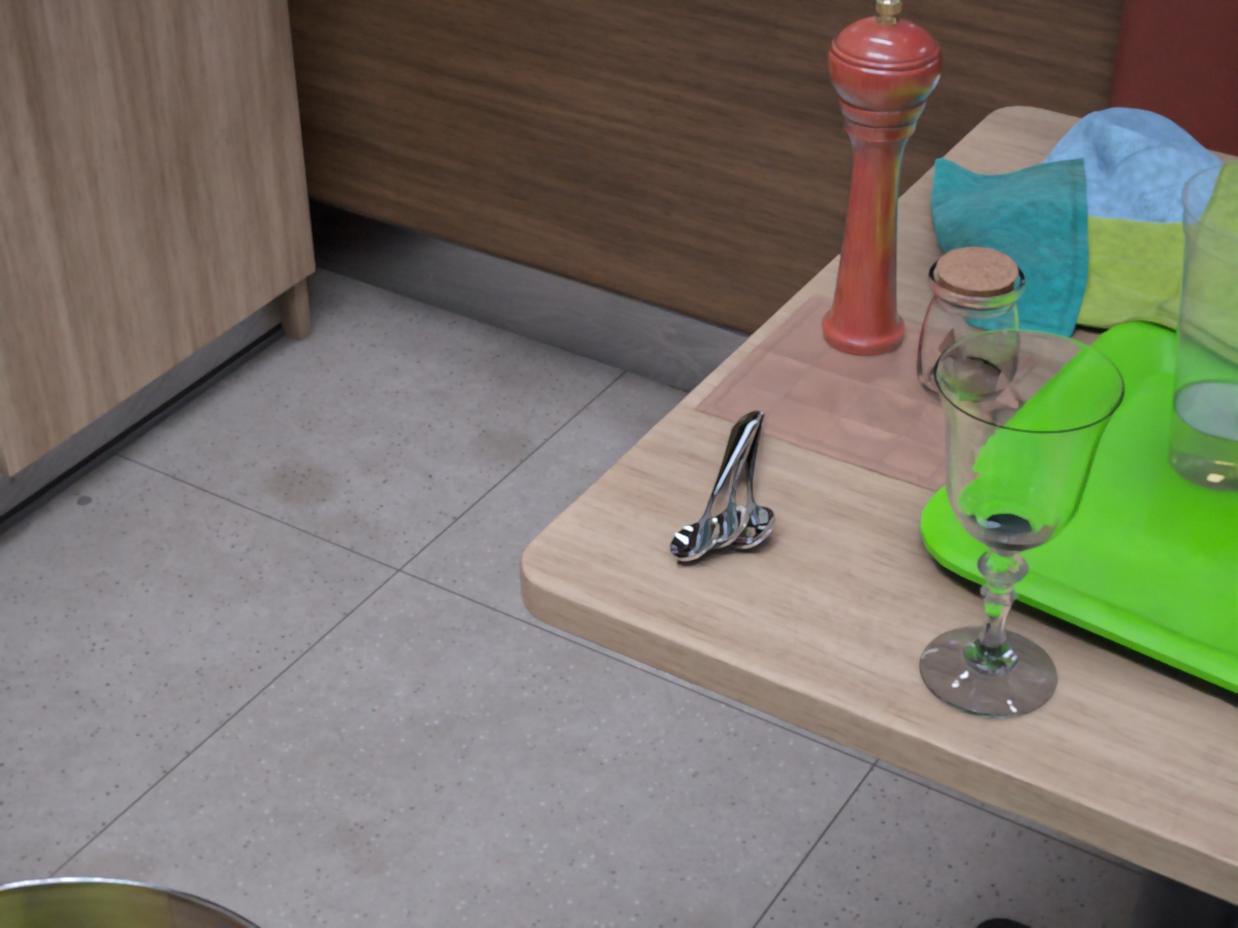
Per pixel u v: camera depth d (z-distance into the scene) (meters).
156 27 2.231
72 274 2.240
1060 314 1.290
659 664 1.063
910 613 1.063
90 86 2.172
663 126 2.394
